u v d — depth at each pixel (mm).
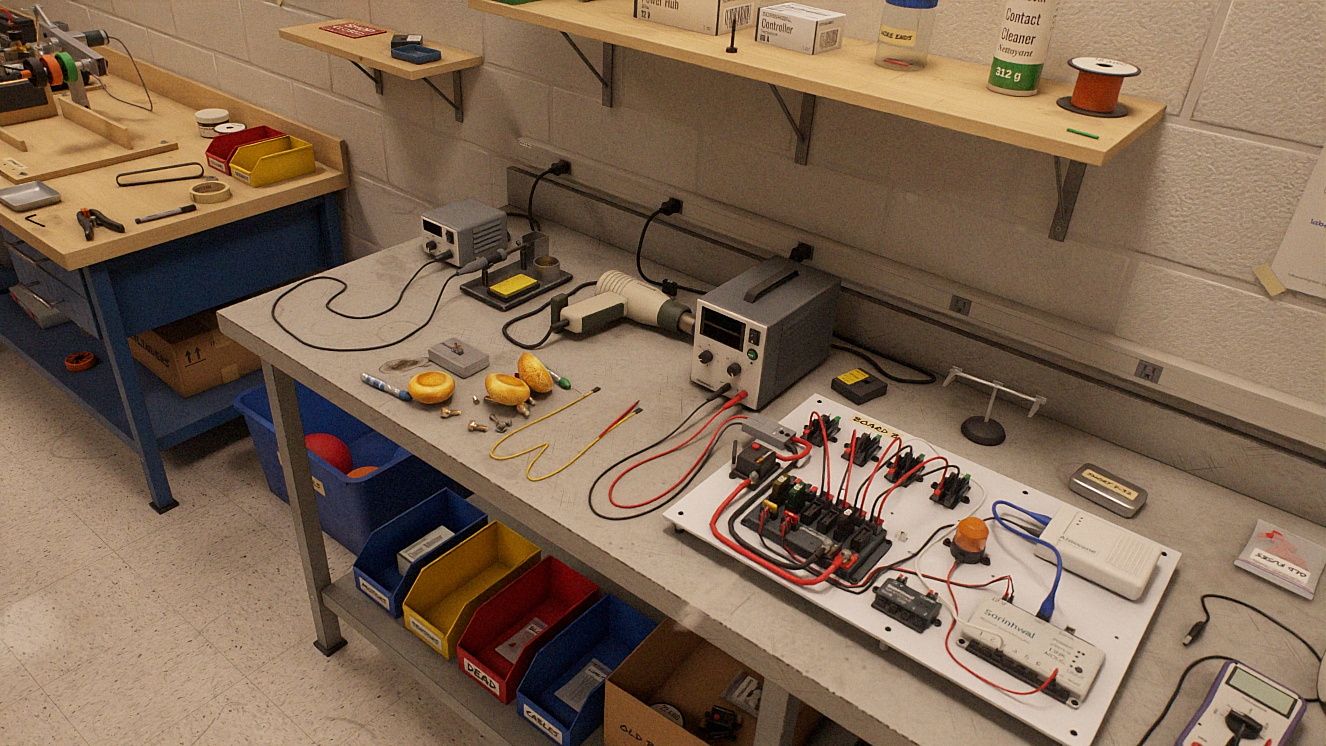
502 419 1476
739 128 1747
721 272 1878
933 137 1519
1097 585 1186
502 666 1937
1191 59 1253
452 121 2254
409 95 2318
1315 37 1162
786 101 1662
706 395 1563
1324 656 1109
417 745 2002
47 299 2448
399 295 1803
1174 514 1362
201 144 2722
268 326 1680
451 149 2298
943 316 1636
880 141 1580
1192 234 1336
